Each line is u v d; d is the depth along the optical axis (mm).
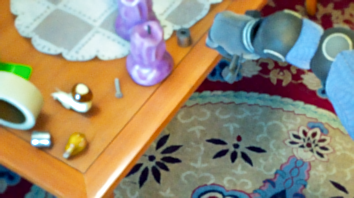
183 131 1705
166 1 1267
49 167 1043
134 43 1073
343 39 834
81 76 1153
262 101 1774
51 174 1036
